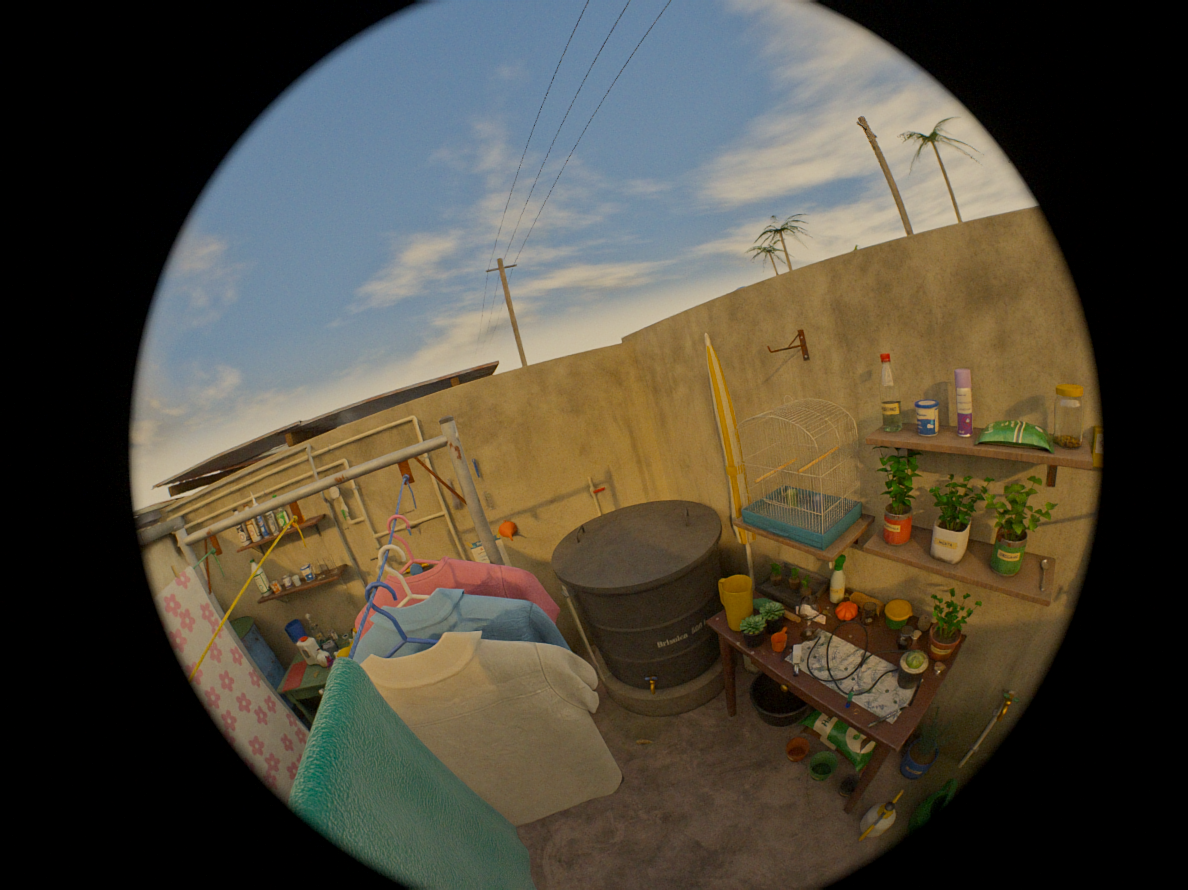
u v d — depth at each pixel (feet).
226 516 4.339
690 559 5.002
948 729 2.356
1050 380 1.327
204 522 4.025
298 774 0.325
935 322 2.267
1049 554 1.452
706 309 5.333
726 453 5.198
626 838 3.040
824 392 3.866
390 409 5.976
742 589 4.430
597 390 7.680
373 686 0.807
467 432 6.658
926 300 2.272
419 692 1.345
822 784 3.008
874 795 2.403
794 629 3.872
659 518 6.215
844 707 2.441
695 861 2.446
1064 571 1.278
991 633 2.020
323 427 6.958
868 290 2.831
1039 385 1.439
